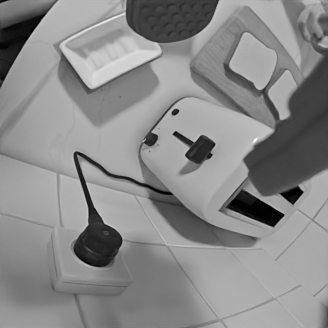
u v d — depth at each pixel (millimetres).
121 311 161
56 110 315
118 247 171
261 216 387
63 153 352
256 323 198
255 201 413
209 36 342
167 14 55
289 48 414
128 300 179
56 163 355
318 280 327
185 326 168
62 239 178
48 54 268
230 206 296
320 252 359
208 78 363
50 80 290
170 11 54
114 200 378
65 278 141
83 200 326
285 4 349
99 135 362
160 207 447
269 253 460
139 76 339
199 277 270
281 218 354
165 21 58
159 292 210
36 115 306
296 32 398
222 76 369
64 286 145
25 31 738
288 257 416
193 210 267
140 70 334
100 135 363
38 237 201
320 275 330
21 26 713
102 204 344
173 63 347
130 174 420
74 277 145
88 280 151
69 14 247
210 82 377
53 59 275
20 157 325
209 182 249
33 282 143
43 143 331
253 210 394
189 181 267
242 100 410
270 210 379
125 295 185
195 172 265
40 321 108
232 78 378
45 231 217
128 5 51
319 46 334
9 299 111
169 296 209
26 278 143
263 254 445
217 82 371
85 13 255
